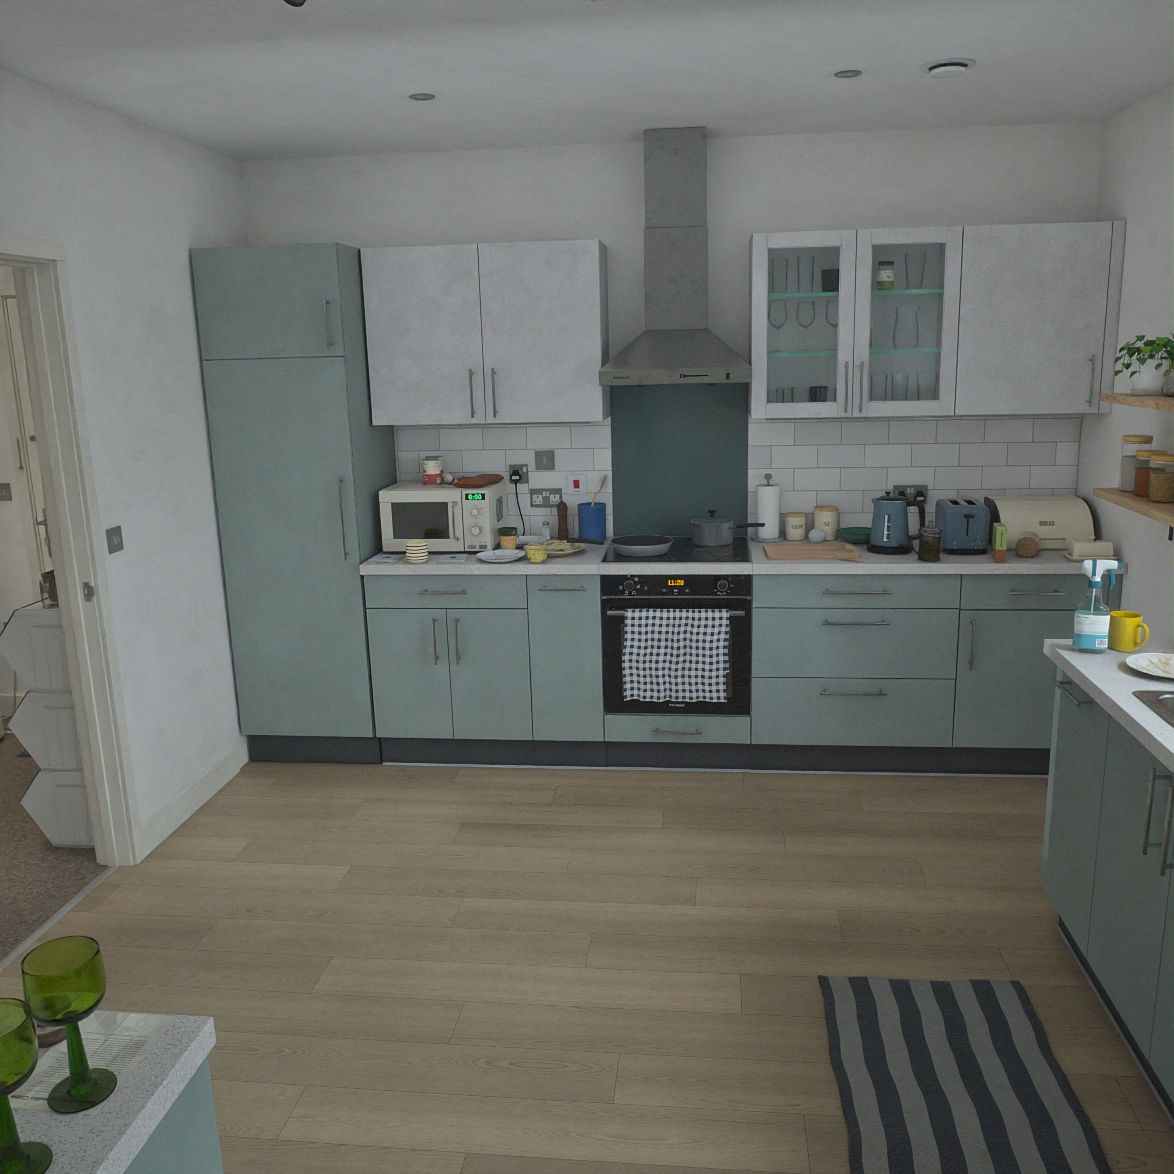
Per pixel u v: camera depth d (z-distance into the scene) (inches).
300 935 124.03
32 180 121.09
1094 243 151.69
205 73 120.34
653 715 165.65
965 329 156.38
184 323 156.68
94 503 132.56
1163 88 137.85
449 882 135.74
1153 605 141.99
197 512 160.79
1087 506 162.61
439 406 167.94
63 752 144.48
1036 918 123.46
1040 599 154.44
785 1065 99.45
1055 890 114.54
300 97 133.03
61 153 126.53
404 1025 106.87
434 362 166.44
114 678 137.01
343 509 163.36
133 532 142.86
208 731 164.24
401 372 167.39
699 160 158.49
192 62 115.67
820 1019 106.09
